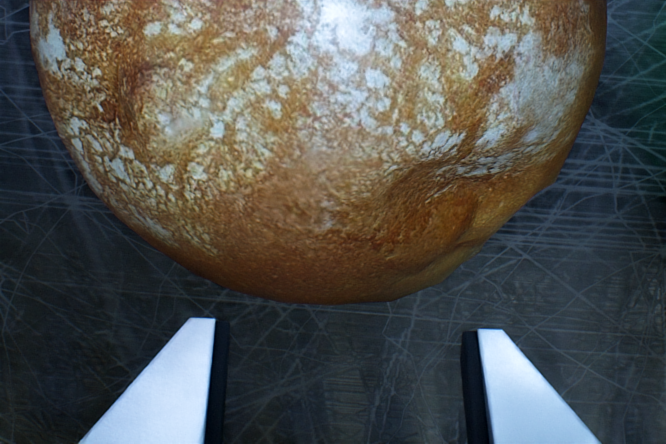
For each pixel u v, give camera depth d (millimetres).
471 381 245
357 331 405
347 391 415
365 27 293
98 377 414
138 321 404
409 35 295
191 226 314
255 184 302
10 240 392
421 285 341
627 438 423
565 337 405
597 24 320
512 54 301
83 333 406
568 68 311
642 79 367
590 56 317
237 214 306
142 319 404
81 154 327
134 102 301
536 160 321
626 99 369
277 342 407
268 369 411
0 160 380
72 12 309
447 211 321
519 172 323
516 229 388
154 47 299
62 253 394
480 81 300
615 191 382
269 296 331
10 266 396
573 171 380
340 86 294
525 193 329
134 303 401
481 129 304
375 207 307
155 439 226
